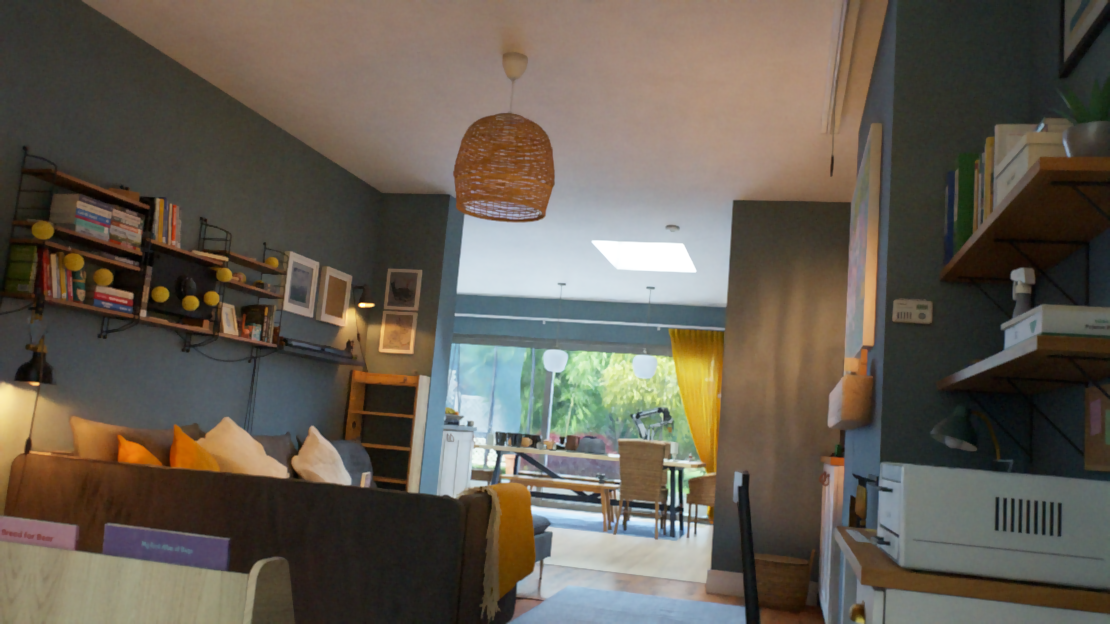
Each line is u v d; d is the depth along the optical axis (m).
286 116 5.298
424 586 3.164
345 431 6.526
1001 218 2.092
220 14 3.984
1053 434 2.449
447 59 4.267
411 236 6.806
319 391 6.136
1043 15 2.775
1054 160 1.730
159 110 4.475
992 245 2.352
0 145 3.597
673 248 9.118
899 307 2.856
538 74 4.354
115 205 3.997
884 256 3.017
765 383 6.043
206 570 1.451
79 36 3.960
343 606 3.221
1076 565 1.641
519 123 4.192
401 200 6.869
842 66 3.779
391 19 3.889
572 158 5.640
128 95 4.264
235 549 3.353
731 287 6.188
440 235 6.751
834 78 3.861
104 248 4.058
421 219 6.807
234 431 4.597
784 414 5.985
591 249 8.362
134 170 4.327
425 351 6.645
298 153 5.732
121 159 4.241
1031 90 2.875
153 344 4.516
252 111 5.231
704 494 9.240
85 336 4.079
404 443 6.580
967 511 1.692
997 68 2.924
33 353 3.595
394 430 6.613
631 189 6.230
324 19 3.945
